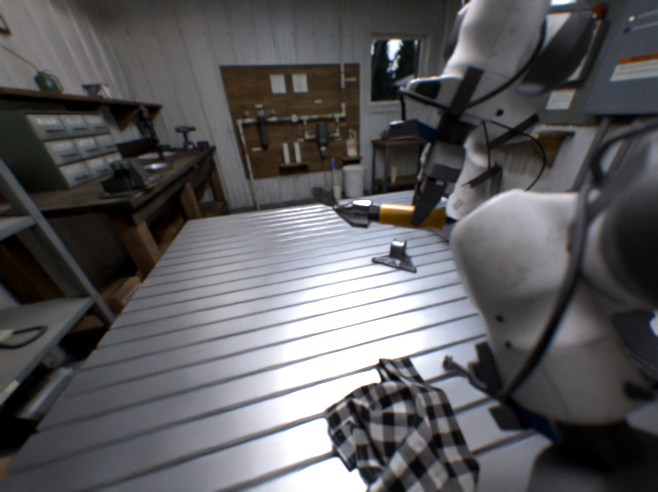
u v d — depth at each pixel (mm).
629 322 485
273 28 2585
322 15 2654
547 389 181
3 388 703
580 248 153
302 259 834
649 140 130
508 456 341
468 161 818
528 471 327
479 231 214
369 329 547
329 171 3483
